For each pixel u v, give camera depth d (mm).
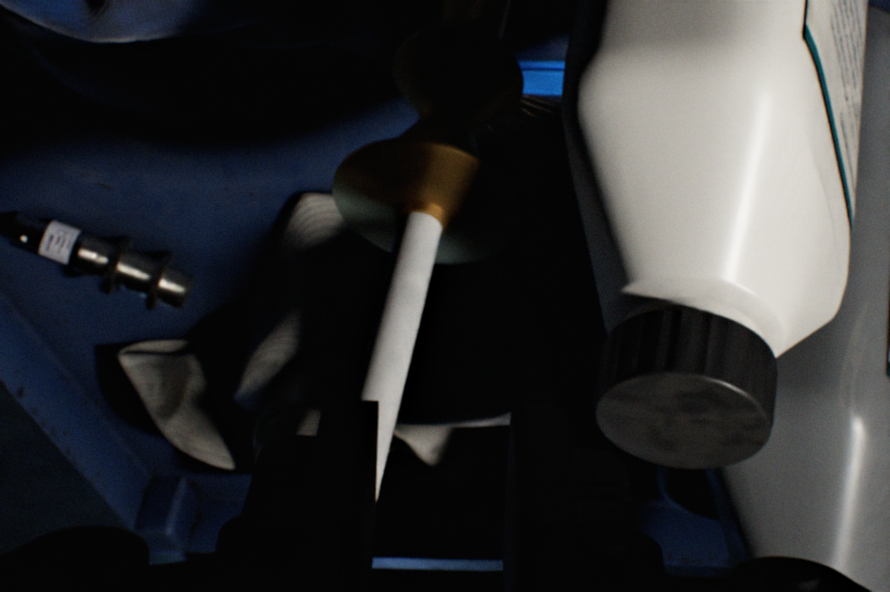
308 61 647
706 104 379
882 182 527
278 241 737
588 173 394
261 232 742
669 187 383
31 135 716
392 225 451
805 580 161
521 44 618
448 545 894
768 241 386
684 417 382
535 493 184
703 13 387
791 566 164
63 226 757
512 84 466
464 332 751
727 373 370
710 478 505
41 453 2852
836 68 424
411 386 746
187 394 816
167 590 167
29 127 712
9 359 829
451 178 433
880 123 541
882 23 566
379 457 399
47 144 719
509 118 647
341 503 179
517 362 742
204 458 839
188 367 813
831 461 481
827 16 414
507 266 729
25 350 841
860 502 484
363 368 413
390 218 448
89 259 753
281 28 566
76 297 813
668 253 384
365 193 444
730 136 379
